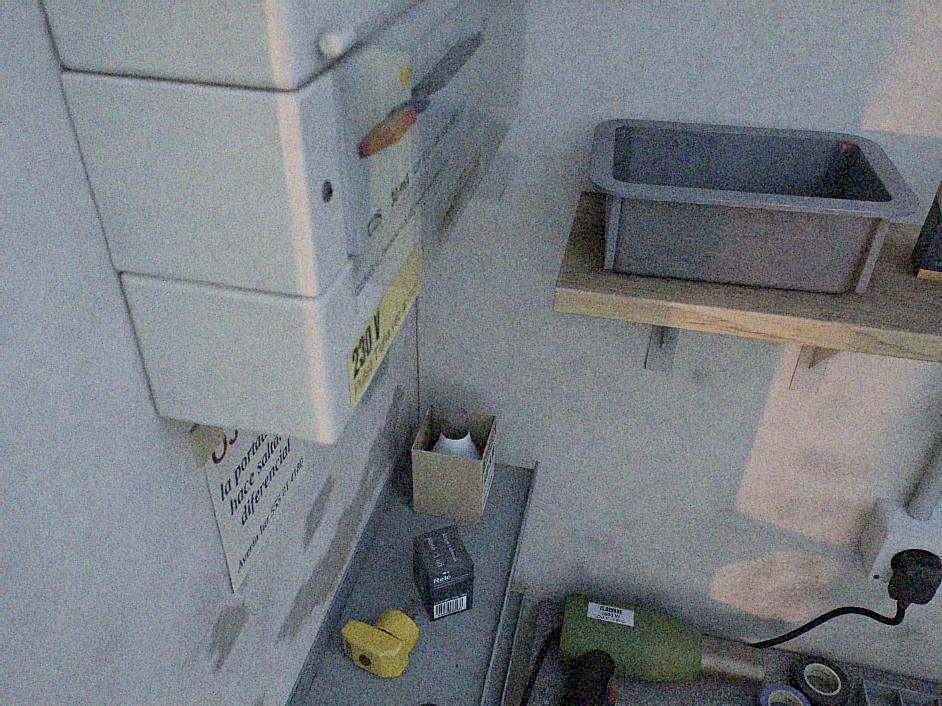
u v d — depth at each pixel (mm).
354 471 652
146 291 307
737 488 806
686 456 798
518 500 778
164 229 288
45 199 265
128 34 248
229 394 328
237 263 289
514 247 709
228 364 318
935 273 538
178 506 379
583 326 739
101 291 300
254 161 263
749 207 480
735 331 515
